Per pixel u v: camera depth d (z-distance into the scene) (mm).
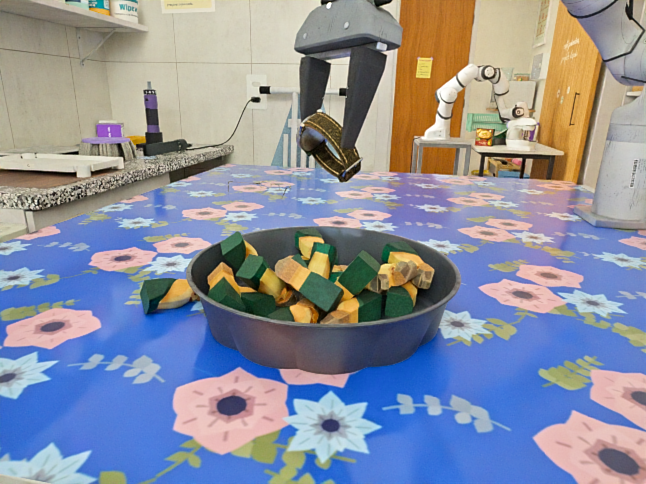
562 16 3532
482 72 3334
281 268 451
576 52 3169
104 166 1070
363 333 355
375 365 384
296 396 346
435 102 4947
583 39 3057
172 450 291
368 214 897
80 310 474
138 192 1184
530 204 1021
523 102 3484
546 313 493
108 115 1797
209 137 1774
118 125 1405
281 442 300
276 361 375
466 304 510
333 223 827
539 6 4422
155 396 342
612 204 848
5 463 278
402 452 294
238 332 379
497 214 922
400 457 290
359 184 1209
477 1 4573
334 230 600
